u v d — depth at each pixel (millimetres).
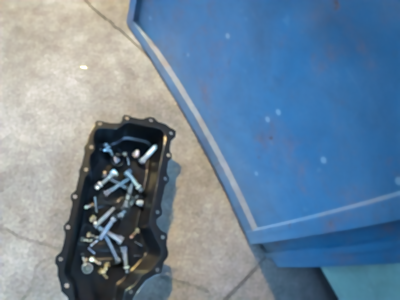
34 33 823
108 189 706
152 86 786
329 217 391
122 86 782
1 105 759
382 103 242
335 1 239
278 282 668
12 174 714
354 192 339
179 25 611
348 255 415
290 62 370
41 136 740
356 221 334
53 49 808
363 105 274
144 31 776
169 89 786
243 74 493
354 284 528
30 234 682
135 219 691
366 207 308
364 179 313
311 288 664
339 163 353
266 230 589
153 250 643
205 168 733
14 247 673
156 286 662
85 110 761
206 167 734
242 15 416
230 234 695
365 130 285
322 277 672
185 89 727
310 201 446
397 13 165
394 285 389
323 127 361
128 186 711
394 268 377
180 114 768
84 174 628
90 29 832
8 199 699
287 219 528
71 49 810
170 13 618
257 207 623
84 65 796
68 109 760
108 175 680
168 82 763
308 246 518
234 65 505
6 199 699
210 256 681
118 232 682
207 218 703
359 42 237
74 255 662
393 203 258
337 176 366
